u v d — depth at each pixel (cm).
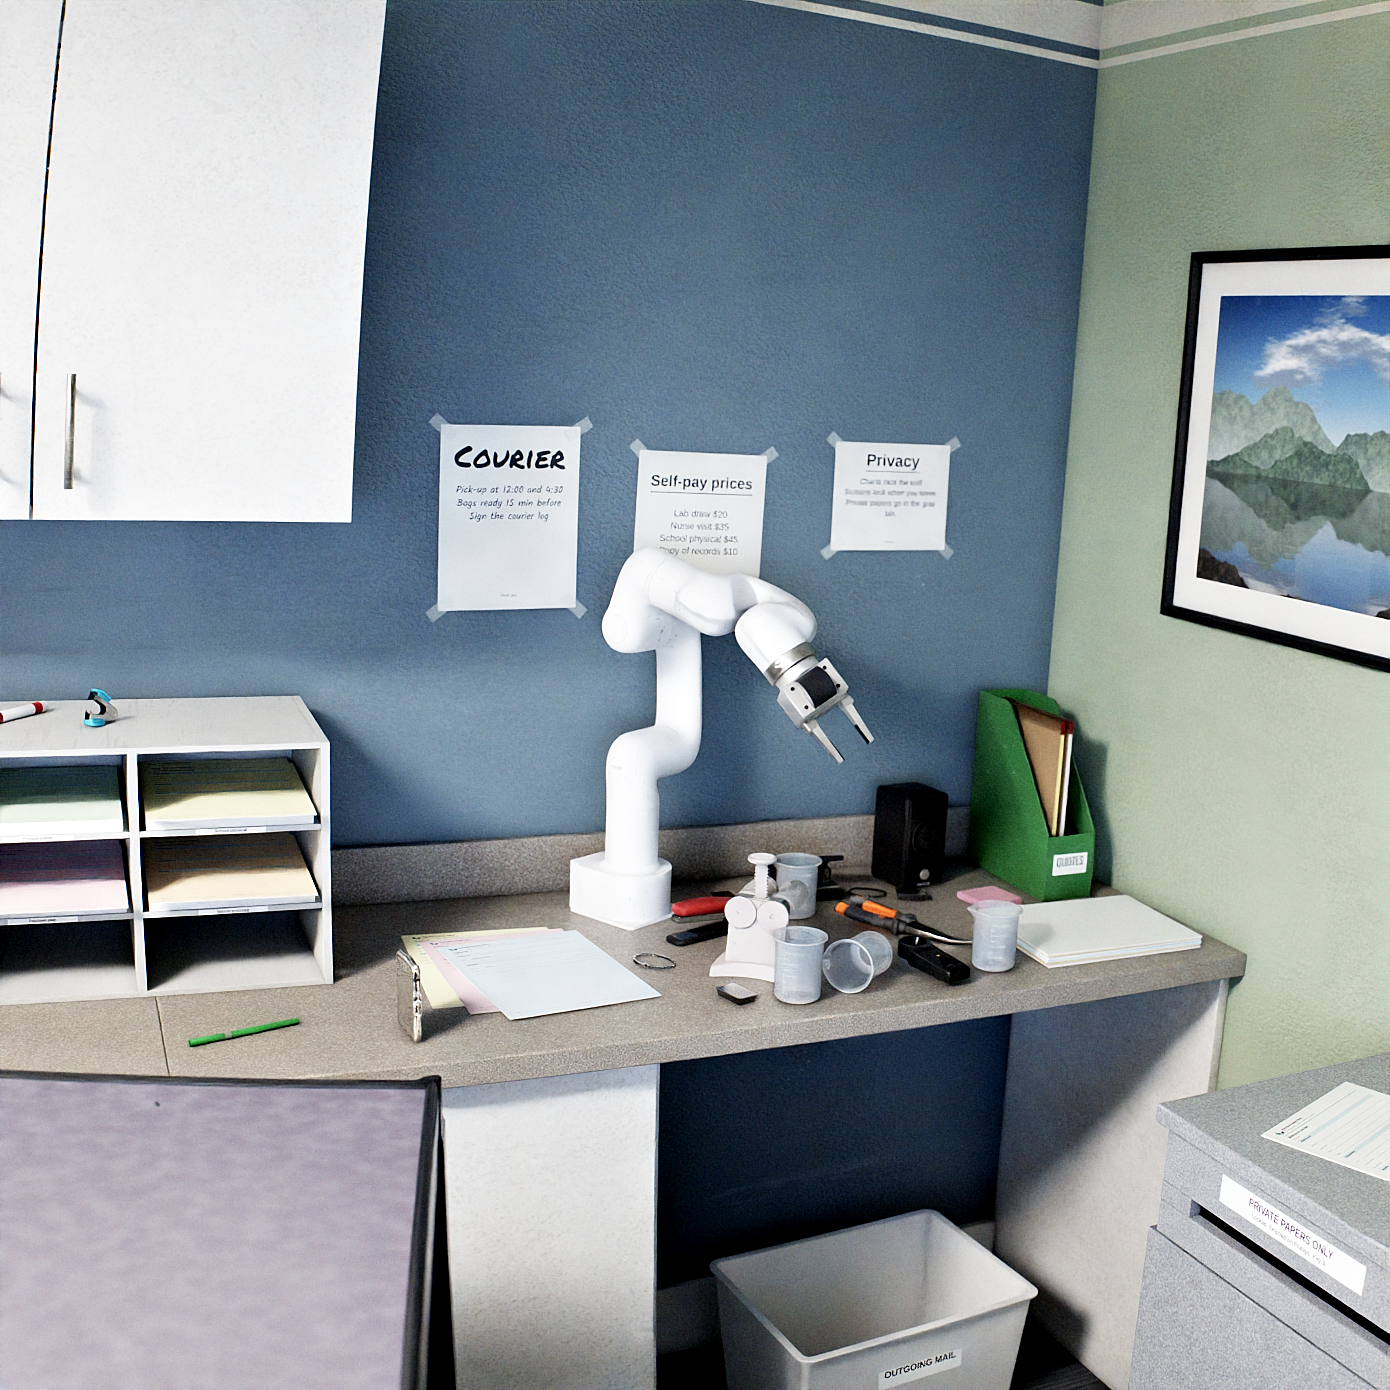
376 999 198.2
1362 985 225.1
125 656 211.0
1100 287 278.8
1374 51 220.3
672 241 243.8
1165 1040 261.1
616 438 244.5
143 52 170.9
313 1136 131.6
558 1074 190.1
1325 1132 183.1
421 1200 122.5
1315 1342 165.6
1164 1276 188.8
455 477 232.2
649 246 242.0
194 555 214.1
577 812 250.9
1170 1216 187.9
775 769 268.0
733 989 212.2
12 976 186.0
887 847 267.9
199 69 174.8
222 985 193.9
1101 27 277.2
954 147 266.3
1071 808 274.4
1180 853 261.0
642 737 237.8
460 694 238.0
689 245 245.4
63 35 165.5
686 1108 269.1
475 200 226.9
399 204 221.2
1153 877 267.2
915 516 273.7
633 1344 205.0
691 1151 270.9
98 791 194.7
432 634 234.3
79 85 167.6
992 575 284.0
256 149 180.2
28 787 192.5
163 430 180.2
